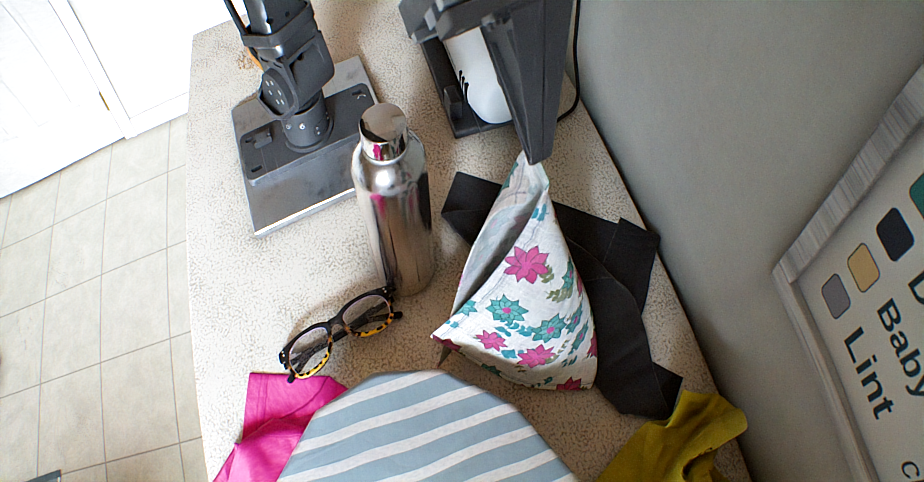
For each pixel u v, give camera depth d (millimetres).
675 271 621
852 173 298
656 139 592
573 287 425
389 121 430
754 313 481
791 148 380
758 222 447
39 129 1621
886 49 258
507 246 442
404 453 415
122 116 1779
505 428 425
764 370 479
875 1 255
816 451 409
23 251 1643
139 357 1480
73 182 1790
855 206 307
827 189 348
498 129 705
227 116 718
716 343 562
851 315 335
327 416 426
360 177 449
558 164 681
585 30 689
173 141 1864
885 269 292
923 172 246
